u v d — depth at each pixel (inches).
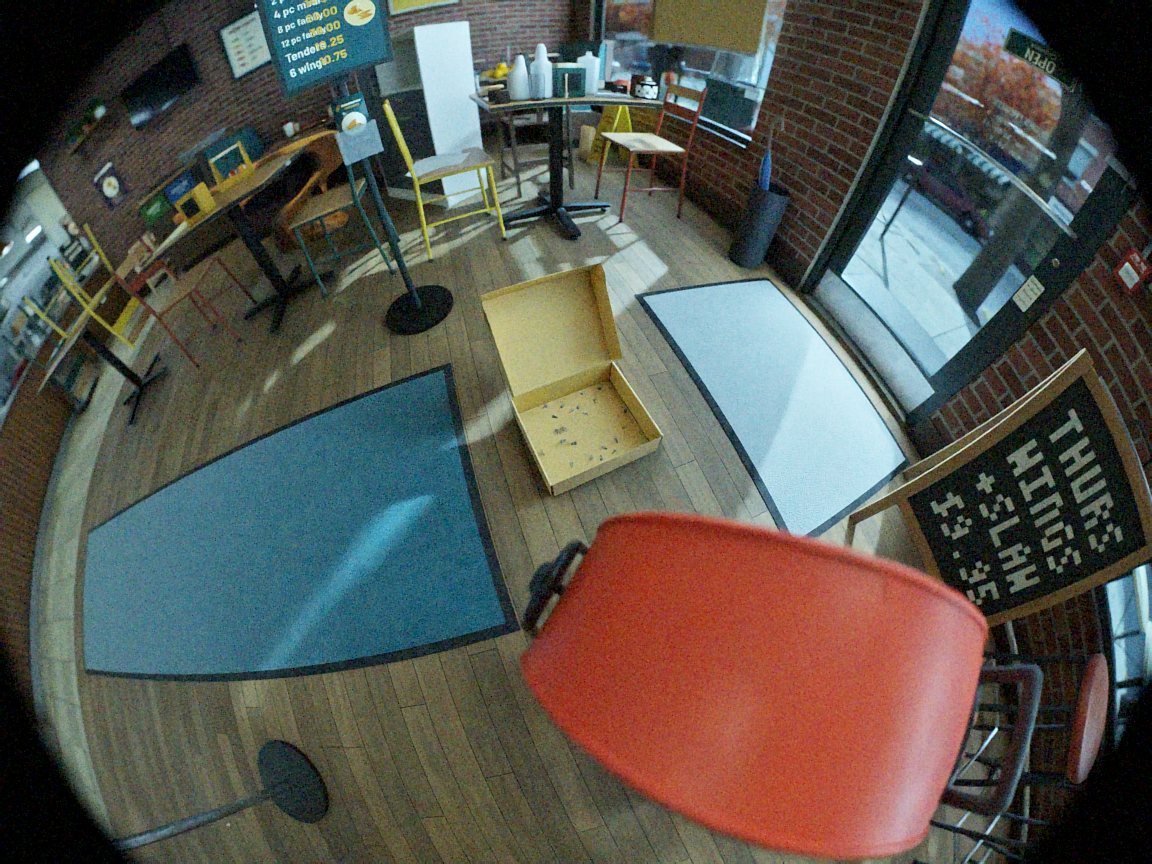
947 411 35.14
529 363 39.14
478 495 38.00
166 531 30.97
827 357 50.59
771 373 47.83
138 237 54.51
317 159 53.07
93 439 37.67
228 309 58.18
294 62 12.97
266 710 22.84
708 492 38.93
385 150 64.62
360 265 61.34
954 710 4.48
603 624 11.41
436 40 36.31
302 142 46.46
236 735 19.68
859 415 44.93
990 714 18.26
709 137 60.33
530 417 43.10
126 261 22.82
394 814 19.58
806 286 58.22
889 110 22.69
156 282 70.37
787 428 43.18
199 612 26.52
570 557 17.09
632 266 59.52
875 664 5.98
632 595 11.46
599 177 69.16
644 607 10.72
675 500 38.43
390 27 54.52
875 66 18.71
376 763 22.61
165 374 47.72
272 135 68.16
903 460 41.19
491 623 31.35
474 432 41.97
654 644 9.46
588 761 24.86
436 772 23.13
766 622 8.06
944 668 5.20
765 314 54.63
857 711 5.43
